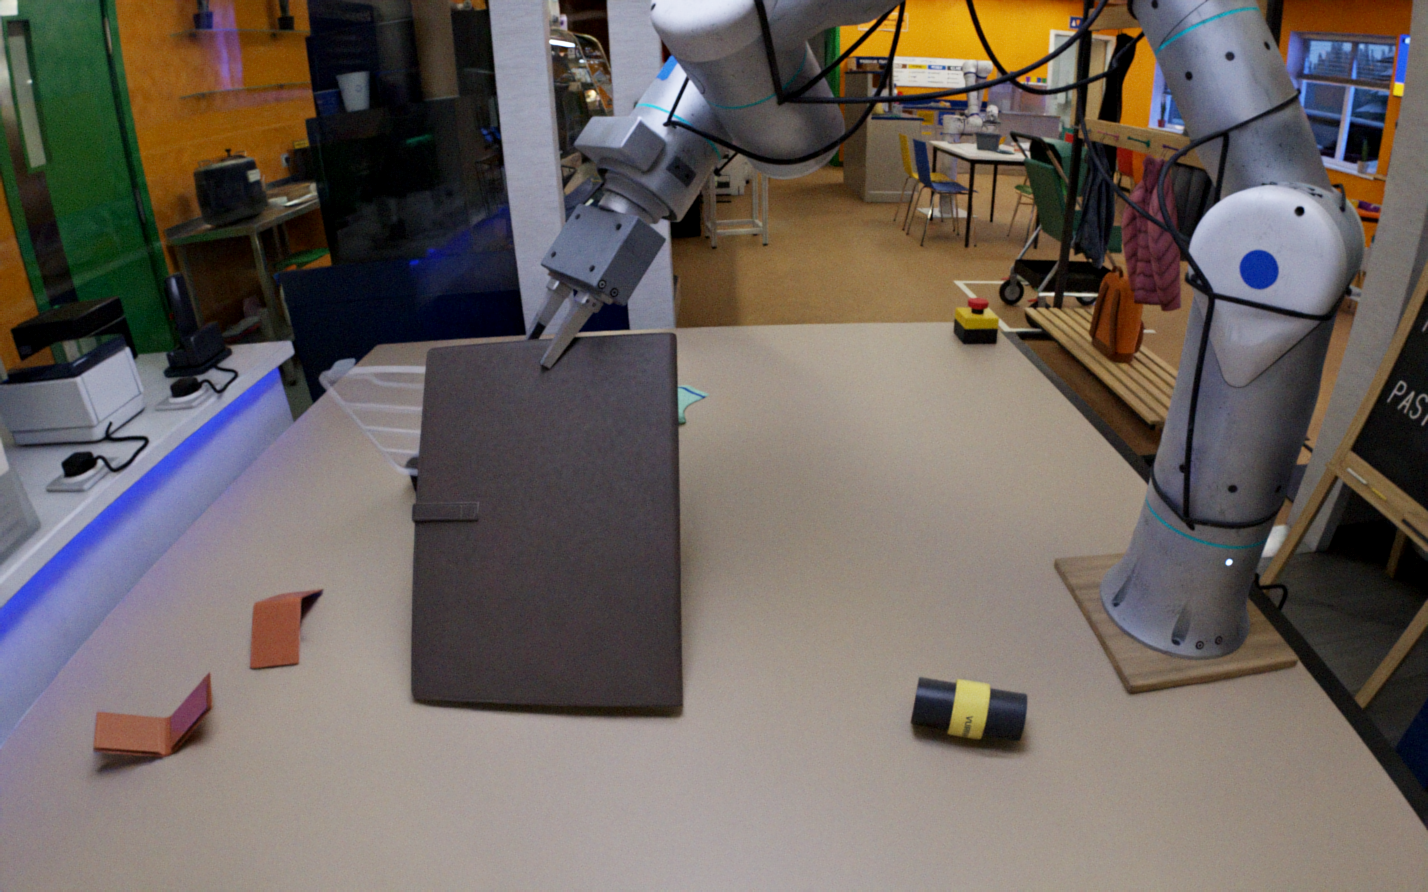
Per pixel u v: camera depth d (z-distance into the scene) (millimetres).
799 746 573
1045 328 3373
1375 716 1418
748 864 478
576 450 646
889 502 895
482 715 601
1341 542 2038
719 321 4018
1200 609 603
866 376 1242
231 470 1140
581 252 662
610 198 658
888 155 7209
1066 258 3505
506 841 491
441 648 614
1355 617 1734
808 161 639
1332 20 5195
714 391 1198
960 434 1049
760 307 4228
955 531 836
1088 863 458
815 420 1097
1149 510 631
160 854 442
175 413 984
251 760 537
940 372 1254
